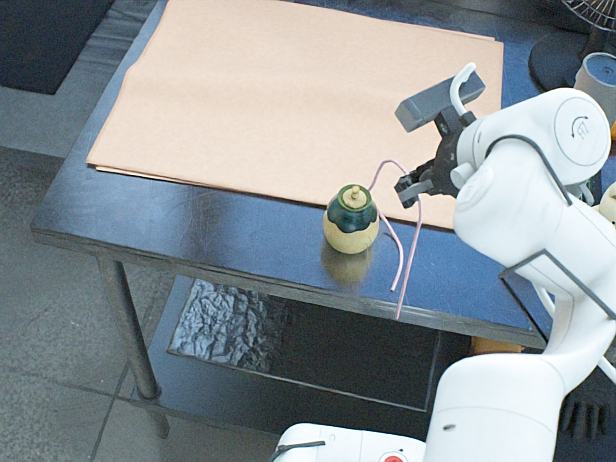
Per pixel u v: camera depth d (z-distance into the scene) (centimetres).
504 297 102.7
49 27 273.9
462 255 106.7
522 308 59.6
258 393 163.3
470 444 45.6
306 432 75.6
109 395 187.8
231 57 128.7
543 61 130.2
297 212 110.1
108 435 181.3
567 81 124.9
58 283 207.2
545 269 56.9
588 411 161.5
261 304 176.3
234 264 104.3
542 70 129.1
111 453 178.5
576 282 54.4
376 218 101.9
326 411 161.3
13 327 198.0
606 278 56.6
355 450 74.0
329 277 103.7
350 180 113.3
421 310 101.4
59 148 237.5
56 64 261.1
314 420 160.0
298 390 164.1
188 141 116.9
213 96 121.5
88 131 118.4
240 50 129.7
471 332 102.9
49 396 186.6
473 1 139.9
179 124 119.0
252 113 120.6
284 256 105.4
